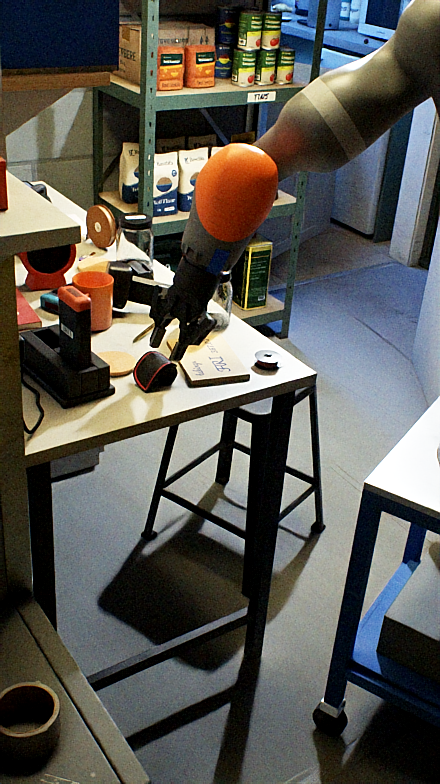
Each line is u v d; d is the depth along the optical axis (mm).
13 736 1098
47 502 1395
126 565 2188
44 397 1449
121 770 1121
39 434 1352
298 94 1355
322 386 3059
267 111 3611
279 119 1387
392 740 1785
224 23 2809
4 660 1264
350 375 3144
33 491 1374
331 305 3673
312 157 1361
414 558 1940
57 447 1330
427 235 4116
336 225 4577
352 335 3434
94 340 1641
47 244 847
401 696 1628
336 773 1709
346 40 4164
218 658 1944
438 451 1549
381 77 1349
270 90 2805
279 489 1717
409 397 3034
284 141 1390
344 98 1311
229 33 2824
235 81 2796
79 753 1138
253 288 3219
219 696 1853
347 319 3561
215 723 1792
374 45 4083
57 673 1251
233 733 1774
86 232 2135
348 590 1589
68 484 2463
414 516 1445
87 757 1134
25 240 832
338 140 1330
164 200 2832
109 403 1447
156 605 2074
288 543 2306
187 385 1517
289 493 2499
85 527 2305
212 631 1818
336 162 1362
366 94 1314
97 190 2985
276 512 1745
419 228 4039
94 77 1329
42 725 1172
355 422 2863
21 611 1351
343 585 2179
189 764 1704
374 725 1815
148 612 2052
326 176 4293
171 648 1766
